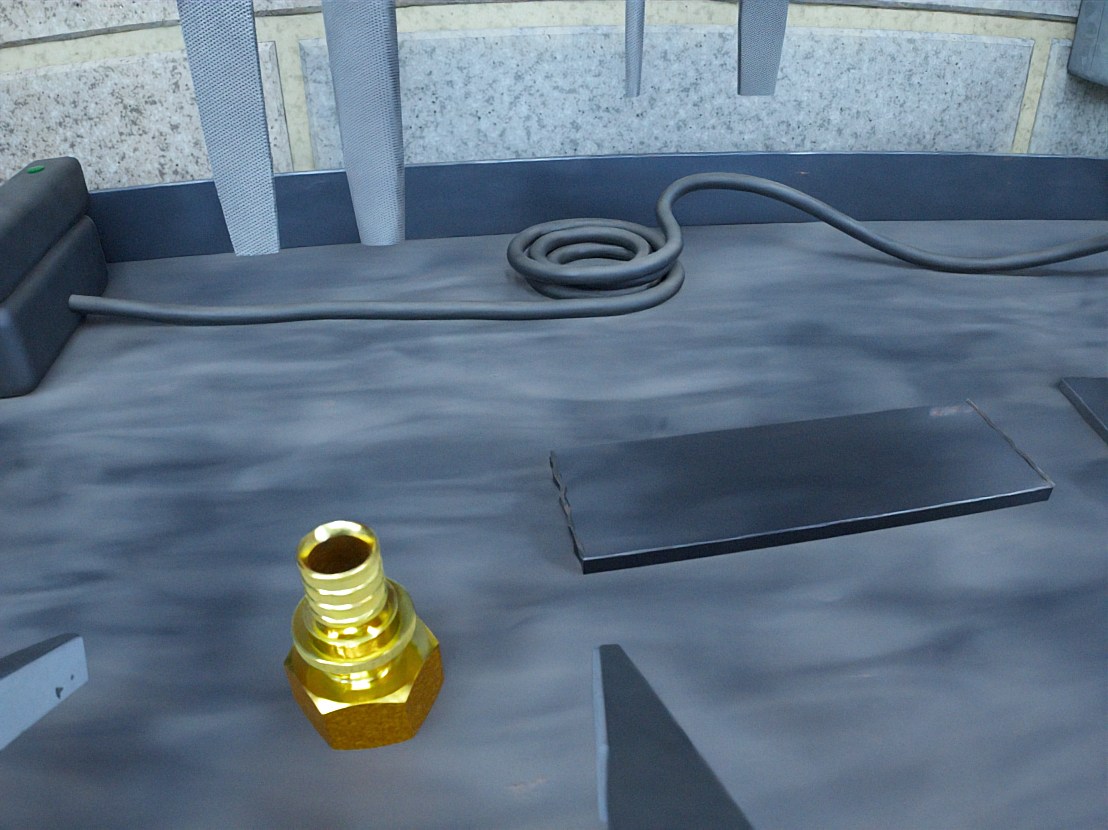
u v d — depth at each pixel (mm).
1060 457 265
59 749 176
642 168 419
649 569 227
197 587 222
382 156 284
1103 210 456
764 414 290
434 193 415
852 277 385
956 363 318
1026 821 158
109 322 357
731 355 324
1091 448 269
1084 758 170
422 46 388
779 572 225
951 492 242
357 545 173
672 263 369
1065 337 336
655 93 413
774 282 380
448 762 177
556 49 396
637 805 93
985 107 431
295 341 338
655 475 252
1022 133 446
